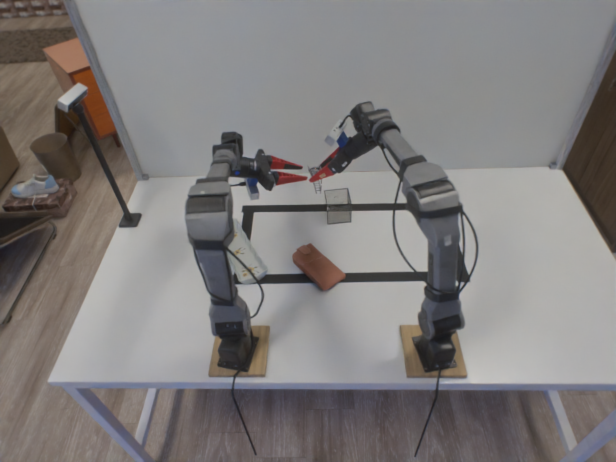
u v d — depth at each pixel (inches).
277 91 54.20
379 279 49.21
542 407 68.70
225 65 52.05
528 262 49.62
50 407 73.48
